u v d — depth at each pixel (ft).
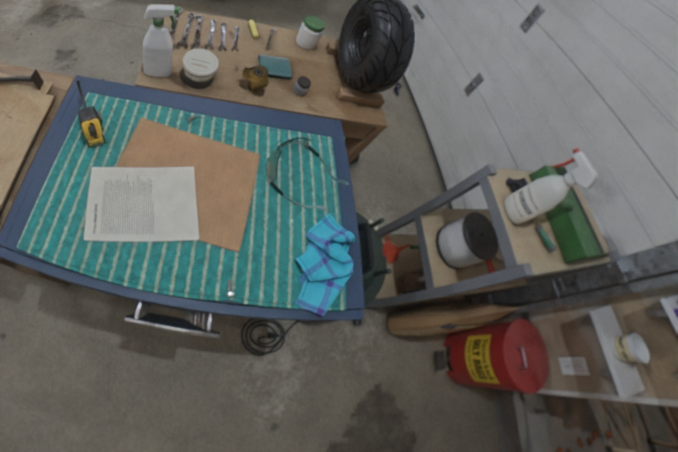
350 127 3.155
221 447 2.308
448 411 2.272
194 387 2.853
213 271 1.512
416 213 3.186
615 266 1.448
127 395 2.722
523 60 3.531
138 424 2.473
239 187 1.872
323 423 2.455
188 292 1.425
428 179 5.119
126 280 1.443
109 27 7.629
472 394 2.355
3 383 2.568
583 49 2.438
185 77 3.172
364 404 2.568
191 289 1.437
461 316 2.207
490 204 2.108
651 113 1.488
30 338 3.055
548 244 1.628
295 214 1.766
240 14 8.452
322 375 2.918
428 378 2.668
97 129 1.924
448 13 5.624
